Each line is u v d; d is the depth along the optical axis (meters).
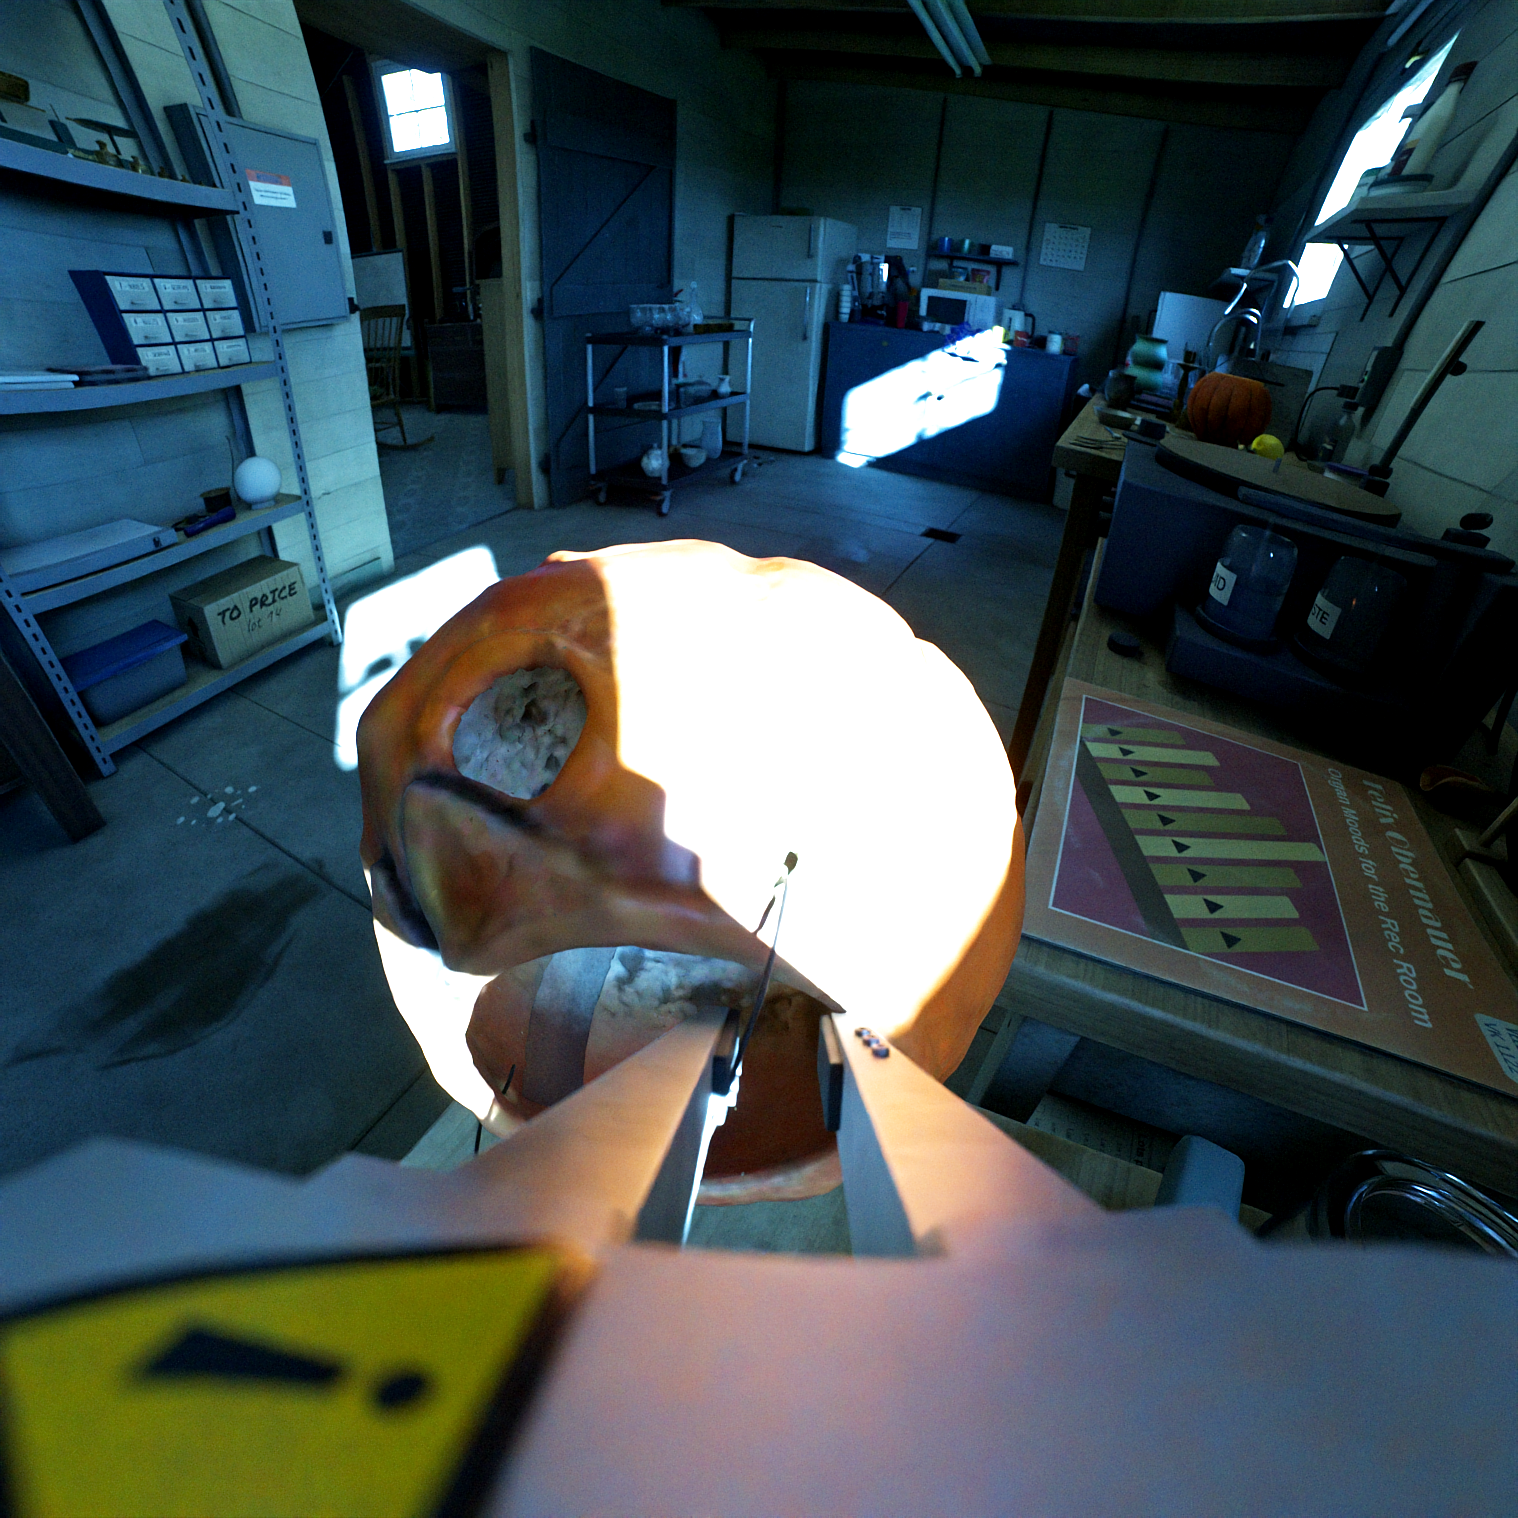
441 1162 0.300
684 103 3.214
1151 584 0.687
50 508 1.617
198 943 1.273
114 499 1.744
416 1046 1.157
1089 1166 0.310
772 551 3.107
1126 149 3.302
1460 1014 0.323
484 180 5.170
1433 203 1.096
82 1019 1.105
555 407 3.239
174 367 1.612
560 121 2.510
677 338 2.983
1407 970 0.348
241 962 1.250
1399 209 1.125
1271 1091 0.323
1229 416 1.235
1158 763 0.507
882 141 3.815
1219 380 1.237
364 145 5.409
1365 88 2.078
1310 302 1.940
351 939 1.329
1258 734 0.562
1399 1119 0.293
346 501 2.502
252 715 1.950
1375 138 1.801
